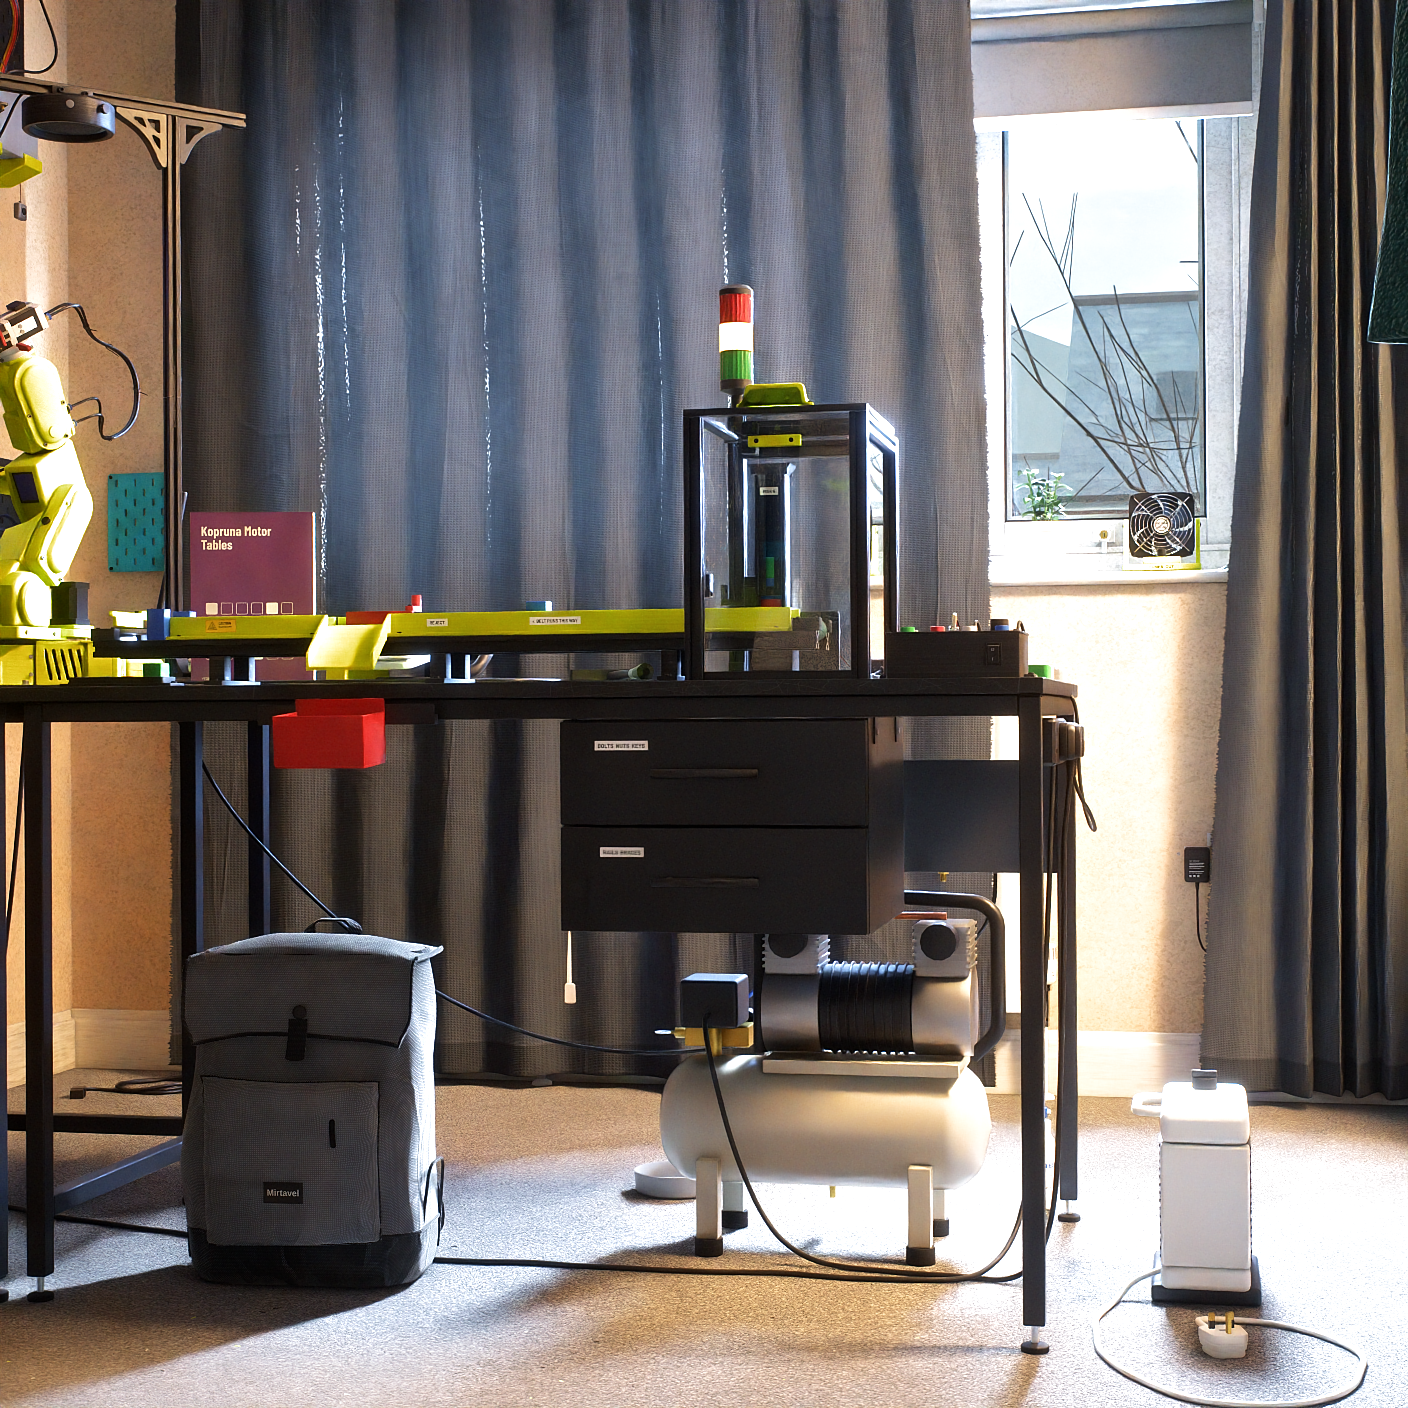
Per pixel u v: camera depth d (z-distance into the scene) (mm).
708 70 4292
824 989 3024
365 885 4434
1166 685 4235
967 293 4191
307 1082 2822
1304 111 4040
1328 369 4050
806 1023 3020
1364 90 4051
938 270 4183
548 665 4361
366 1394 2403
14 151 4290
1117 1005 4253
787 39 4258
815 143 4244
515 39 4336
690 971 4275
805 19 4254
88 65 4698
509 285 4351
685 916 2628
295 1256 2835
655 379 4330
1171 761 4233
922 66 4182
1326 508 4065
